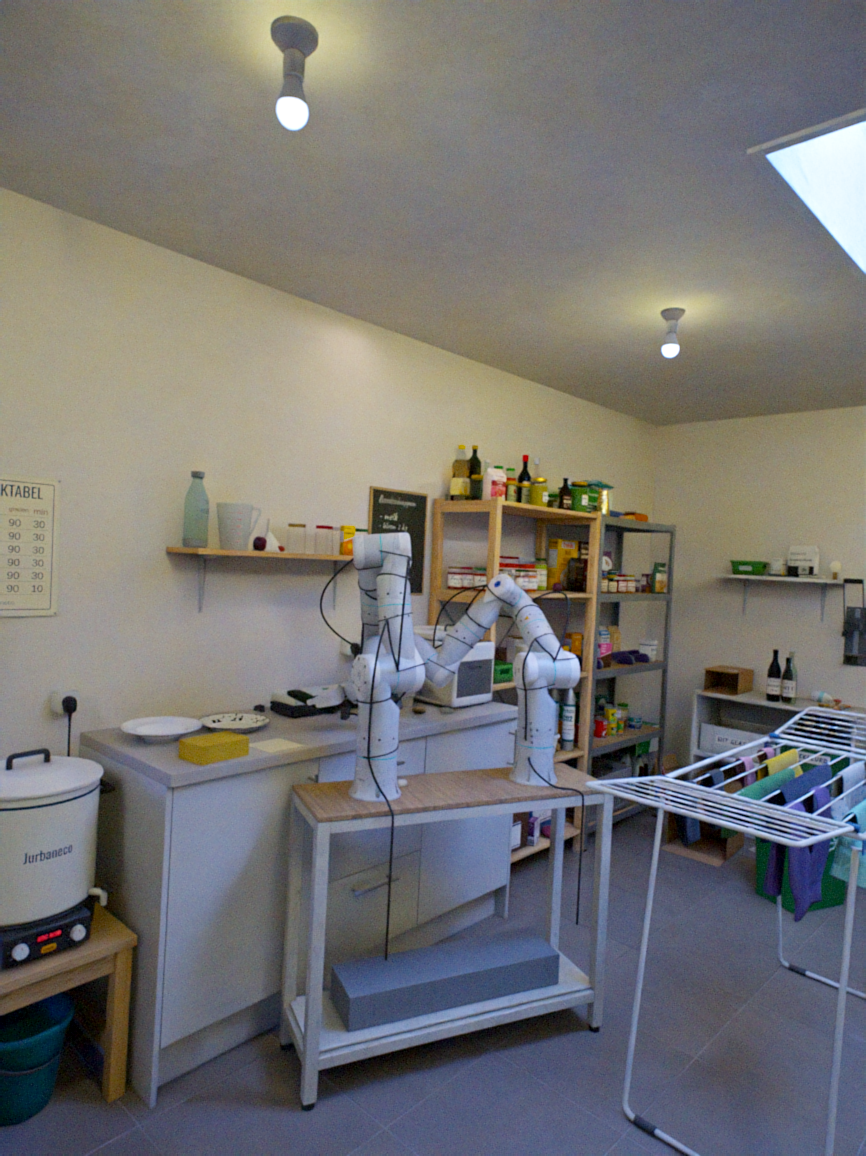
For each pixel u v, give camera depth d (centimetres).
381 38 147.0
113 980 206.8
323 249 247.2
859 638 432.2
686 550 502.9
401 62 153.5
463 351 357.3
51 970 192.8
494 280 266.3
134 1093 211.0
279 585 294.9
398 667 219.9
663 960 294.4
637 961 292.4
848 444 437.7
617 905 339.2
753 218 212.5
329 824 204.9
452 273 261.8
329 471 309.9
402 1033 219.6
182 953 209.3
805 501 452.9
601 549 395.3
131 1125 199.8
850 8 135.1
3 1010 187.3
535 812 383.2
